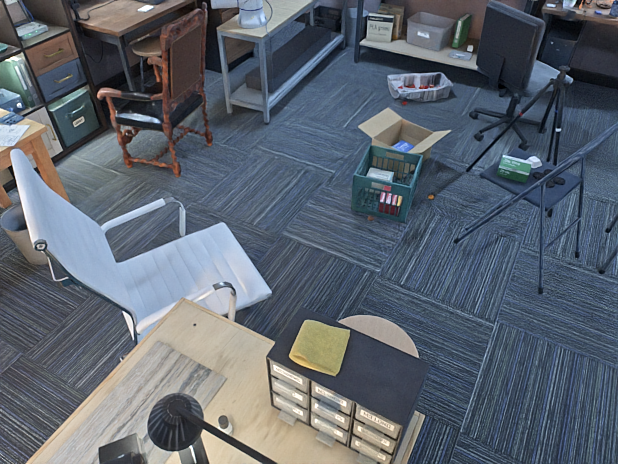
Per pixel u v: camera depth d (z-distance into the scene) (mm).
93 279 1391
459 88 4020
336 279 2500
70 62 3092
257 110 3749
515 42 2891
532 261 2596
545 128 3479
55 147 3205
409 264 2577
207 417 1079
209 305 1767
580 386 2067
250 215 2859
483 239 2717
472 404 2006
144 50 3479
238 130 3538
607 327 2287
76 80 3180
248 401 1107
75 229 1537
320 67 4299
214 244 1995
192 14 2623
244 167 3207
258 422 1071
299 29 4935
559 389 2056
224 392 1123
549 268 2559
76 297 2409
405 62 4379
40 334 2250
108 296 1412
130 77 3254
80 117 3305
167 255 1954
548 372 2115
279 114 3706
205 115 3227
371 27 4177
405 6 4458
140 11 3236
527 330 2274
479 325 2294
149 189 3035
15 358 2158
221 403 1103
